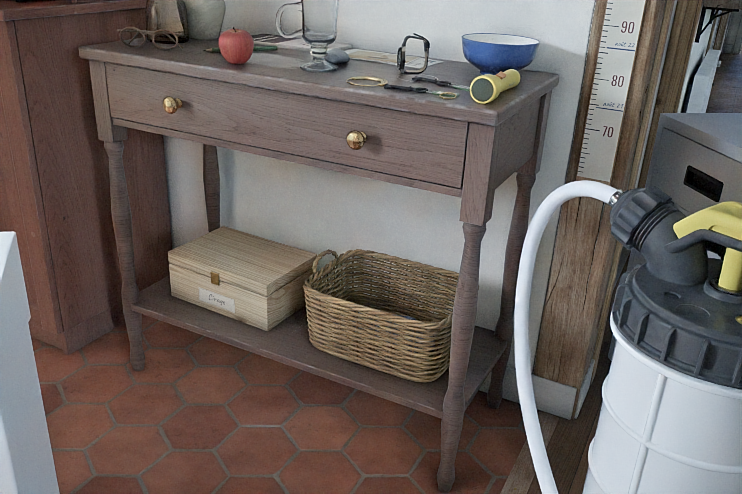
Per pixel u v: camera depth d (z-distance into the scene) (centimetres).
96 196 178.1
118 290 192.8
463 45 133.2
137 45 144.0
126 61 138.2
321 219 181.1
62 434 154.1
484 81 110.1
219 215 191.0
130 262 164.4
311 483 144.0
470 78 130.5
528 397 116.3
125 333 192.7
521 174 144.8
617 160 140.7
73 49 161.9
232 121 133.6
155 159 194.0
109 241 185.6
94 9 163.3
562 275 155.1
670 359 88.1
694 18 231.4
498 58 128.6
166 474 144.4
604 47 133.6
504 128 118.5
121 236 160.8
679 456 91.9
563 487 146.3
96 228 180.5
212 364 181.1
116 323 195.0
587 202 146.7
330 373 146.0
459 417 134.8
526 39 137.7
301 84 121.5
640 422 95.0
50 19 154.7
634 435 95.8
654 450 93.7
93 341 188.4
